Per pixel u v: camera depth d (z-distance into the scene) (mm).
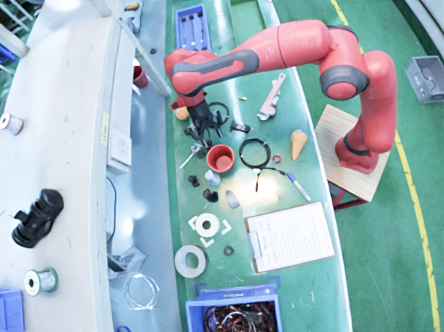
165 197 950
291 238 819
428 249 1351
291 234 823
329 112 1078
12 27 3334
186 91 578
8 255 438
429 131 1565
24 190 476
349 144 883
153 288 856
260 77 1026
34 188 471
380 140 634
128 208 966
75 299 382
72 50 582
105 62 547
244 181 910
